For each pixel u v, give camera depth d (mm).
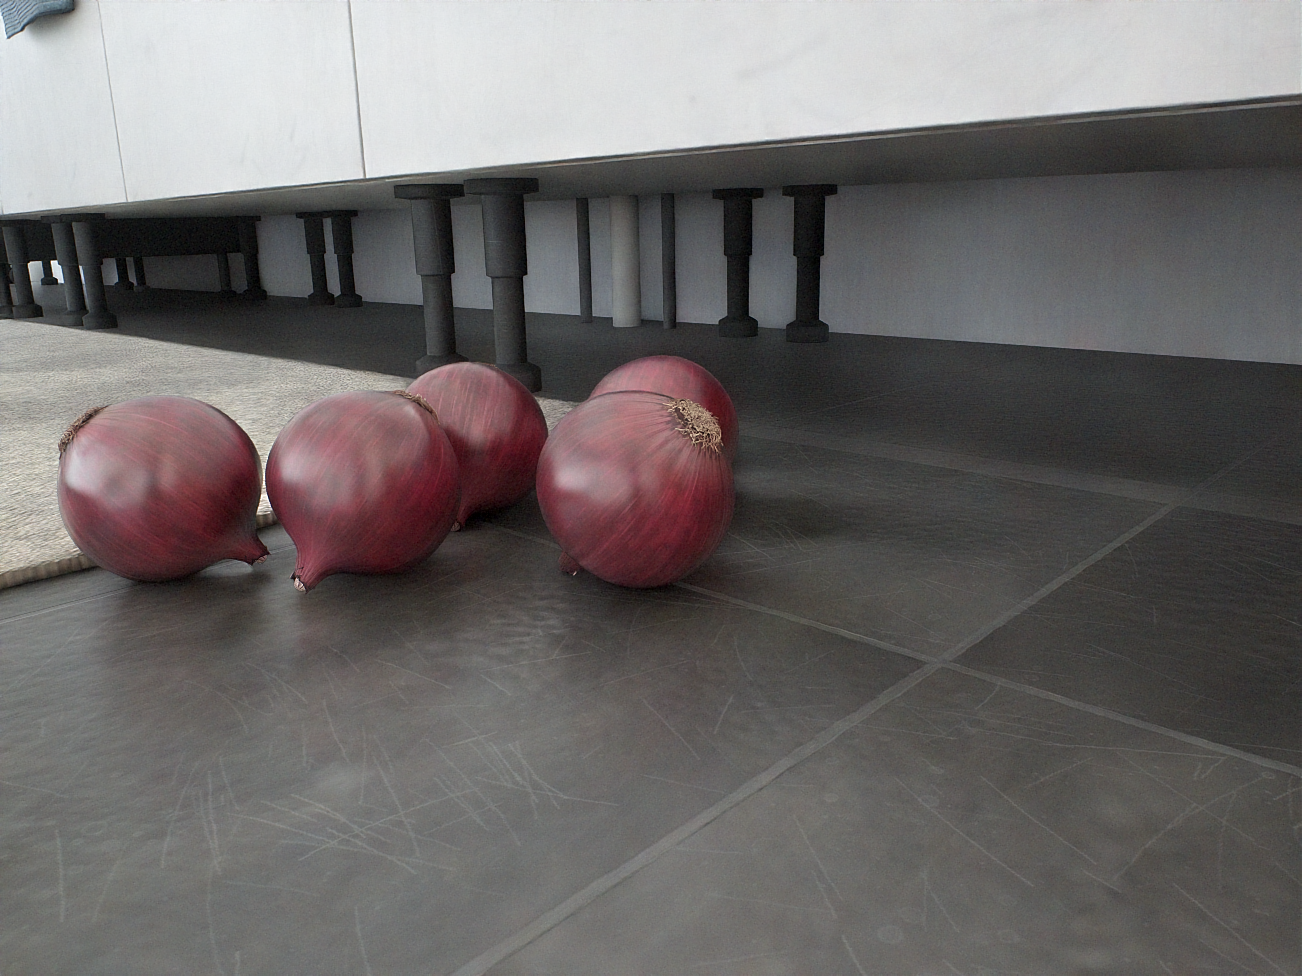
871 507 470
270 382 868
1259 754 248
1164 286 939
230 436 381
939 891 200
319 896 203
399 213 1793
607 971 181
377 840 222
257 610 359
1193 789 233
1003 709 274
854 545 415
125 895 205
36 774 252
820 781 241
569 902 200
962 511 460
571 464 339
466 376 441
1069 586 364
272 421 687
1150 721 265
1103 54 381
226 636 336
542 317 1493
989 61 412
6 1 1174
